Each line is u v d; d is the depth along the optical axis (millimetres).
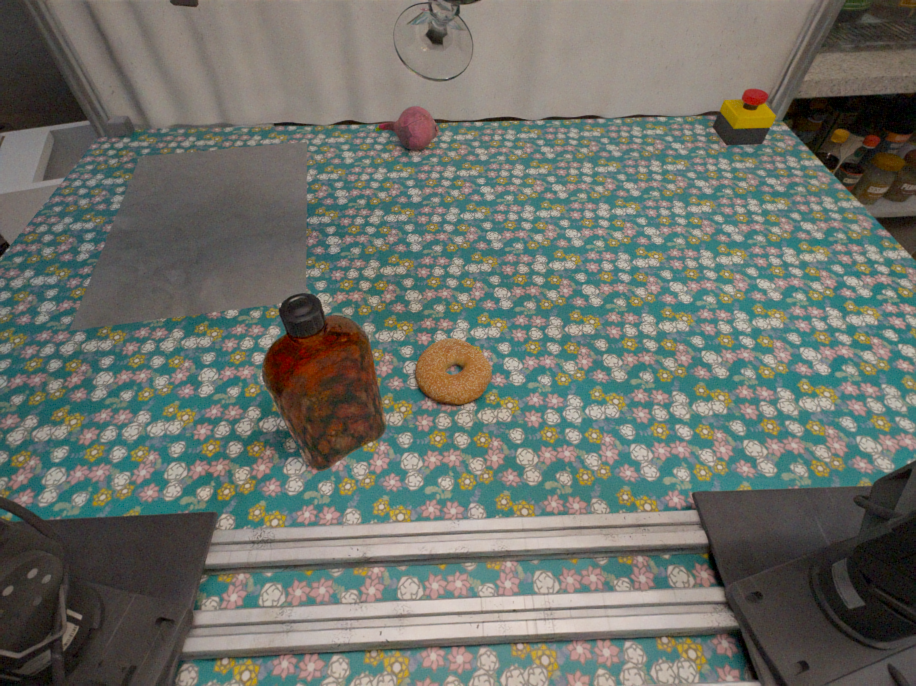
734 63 939
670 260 723
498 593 442
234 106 952
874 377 590
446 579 450
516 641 412
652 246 743
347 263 722
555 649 415
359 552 436
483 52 899
